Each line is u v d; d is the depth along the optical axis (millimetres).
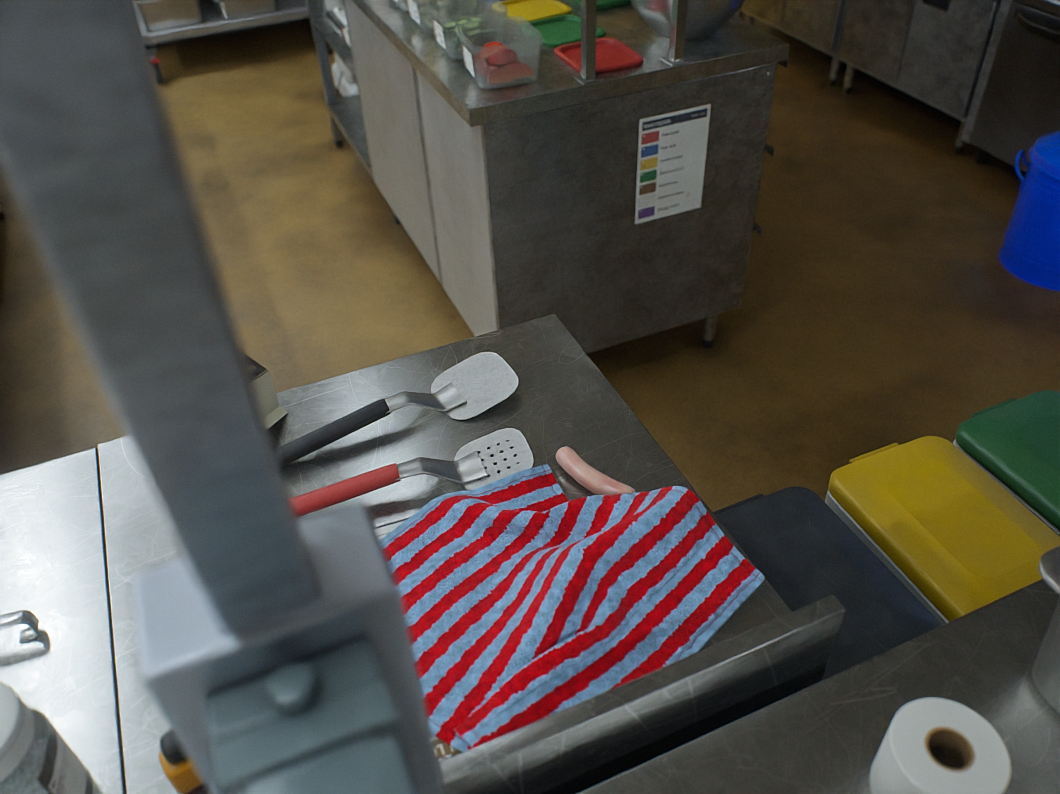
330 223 3273
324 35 3228
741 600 890
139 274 258
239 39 4861
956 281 2851
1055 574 698
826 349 2606
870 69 3752
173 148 243
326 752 350
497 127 1857
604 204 2094
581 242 2134
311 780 337
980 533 1291
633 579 876
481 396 1132
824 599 798
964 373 2502
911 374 2507
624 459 1053
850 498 1369
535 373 1182
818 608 790
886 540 1309
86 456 1088
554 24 2175
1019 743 750
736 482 2213
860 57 3785
